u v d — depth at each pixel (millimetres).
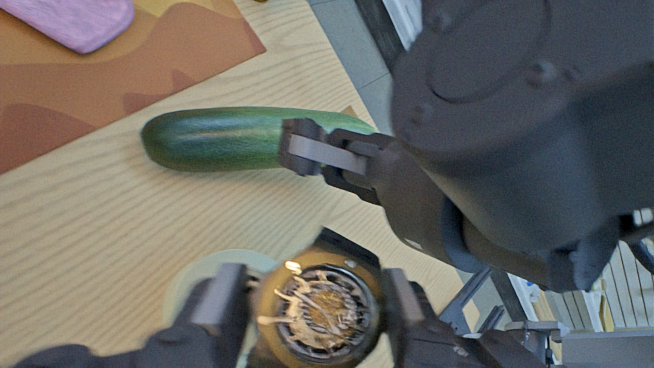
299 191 396
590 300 2226
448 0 94
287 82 396
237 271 110
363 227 471
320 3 1356
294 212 389
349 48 1461
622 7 66
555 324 466
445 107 82
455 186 90
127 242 270
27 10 227
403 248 535
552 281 142
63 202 243
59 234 240
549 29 73
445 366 82
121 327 262
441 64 88
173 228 295
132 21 282
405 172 162
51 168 240
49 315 233
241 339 109
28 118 231
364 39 1540
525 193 87
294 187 392
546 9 75
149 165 285
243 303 112
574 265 132
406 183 162
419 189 157
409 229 174
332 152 175
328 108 441
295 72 406
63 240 242
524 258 141
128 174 274
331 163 177
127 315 266
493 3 85
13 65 228
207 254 314
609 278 2434
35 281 230
